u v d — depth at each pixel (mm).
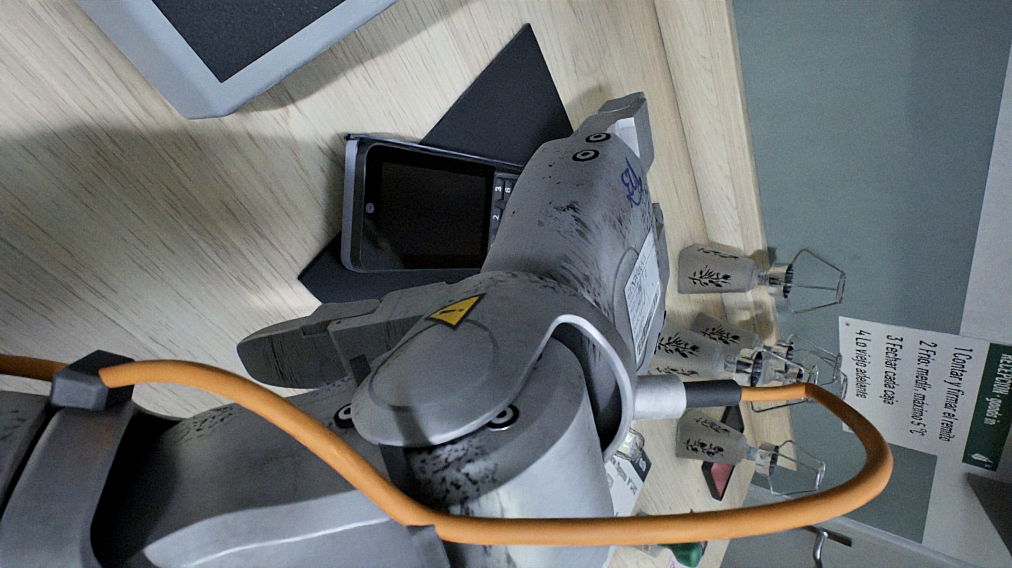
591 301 144
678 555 673
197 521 87
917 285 669
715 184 693
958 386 750
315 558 92
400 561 95
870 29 498
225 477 96
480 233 383
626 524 78
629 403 135
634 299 167
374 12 237
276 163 294
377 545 93
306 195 310
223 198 277
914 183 580
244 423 111
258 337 191
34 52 216
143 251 254
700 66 588
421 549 81
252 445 105
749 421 1062
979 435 797
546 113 453
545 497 97
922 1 464
